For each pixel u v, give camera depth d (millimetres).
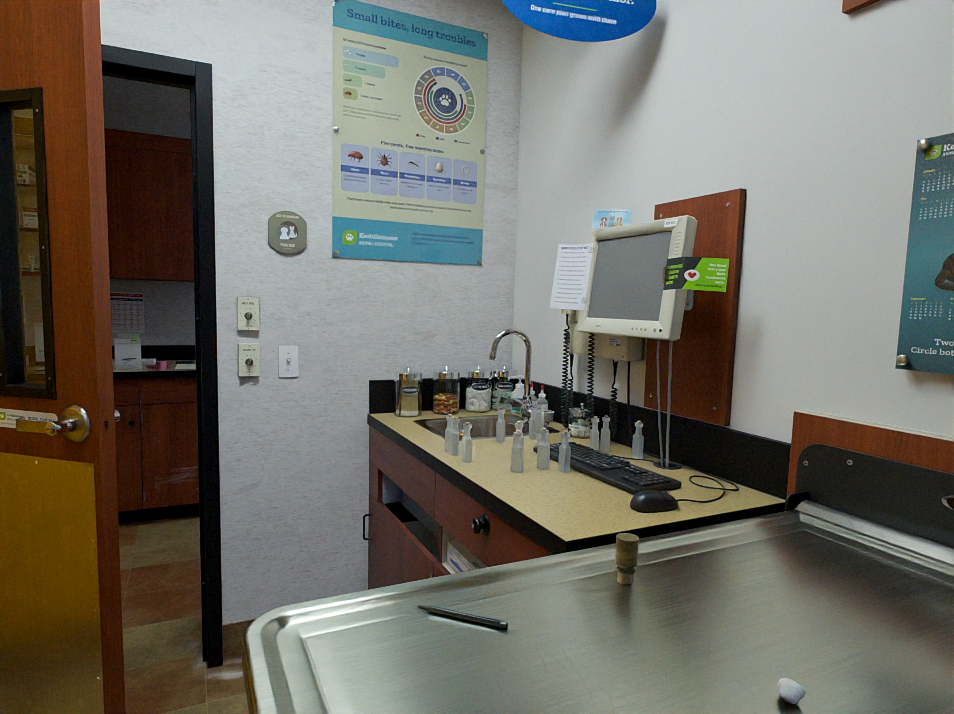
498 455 1727
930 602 896
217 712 1923
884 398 1202
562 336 2231
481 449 1793
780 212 1403
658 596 893
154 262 3605
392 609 833
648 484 1408
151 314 3916
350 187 2200
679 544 1088
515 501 1326
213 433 2076
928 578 978
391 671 694
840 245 1276
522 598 876
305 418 2221
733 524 1171
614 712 634
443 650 739
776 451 1405
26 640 1528
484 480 1478
